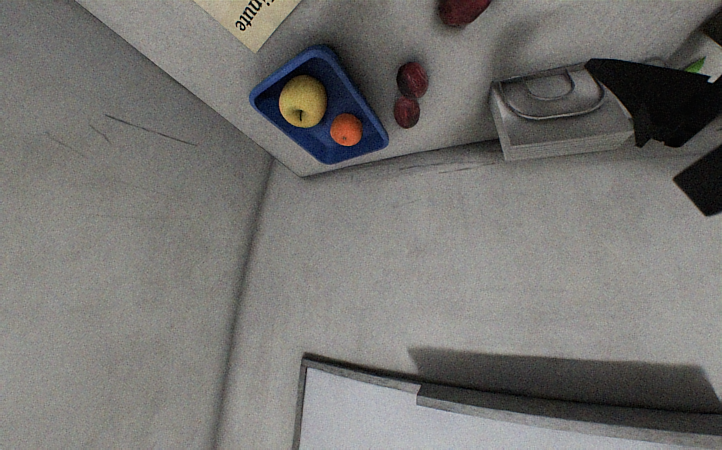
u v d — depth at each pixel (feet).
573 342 0.889
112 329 1.074
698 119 0.372
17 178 0.787
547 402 0.797
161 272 1.362
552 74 0.875
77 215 0.987
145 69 1.305
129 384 1.098
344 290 1.513
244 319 1.815
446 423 0.959
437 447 0.933
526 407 0.768
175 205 1.489
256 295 1.850
